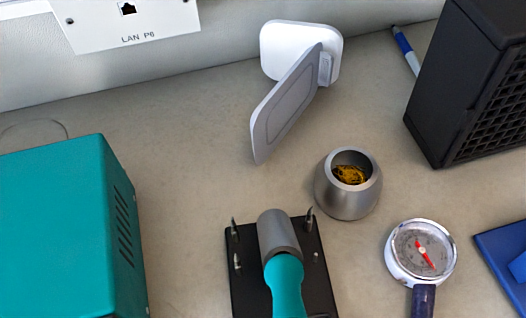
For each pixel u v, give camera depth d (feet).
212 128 1.466
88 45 1.246
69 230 0.908
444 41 1.109
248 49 1.637
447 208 1.277
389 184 1.328
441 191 1.311
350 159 1.313
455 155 1.253
